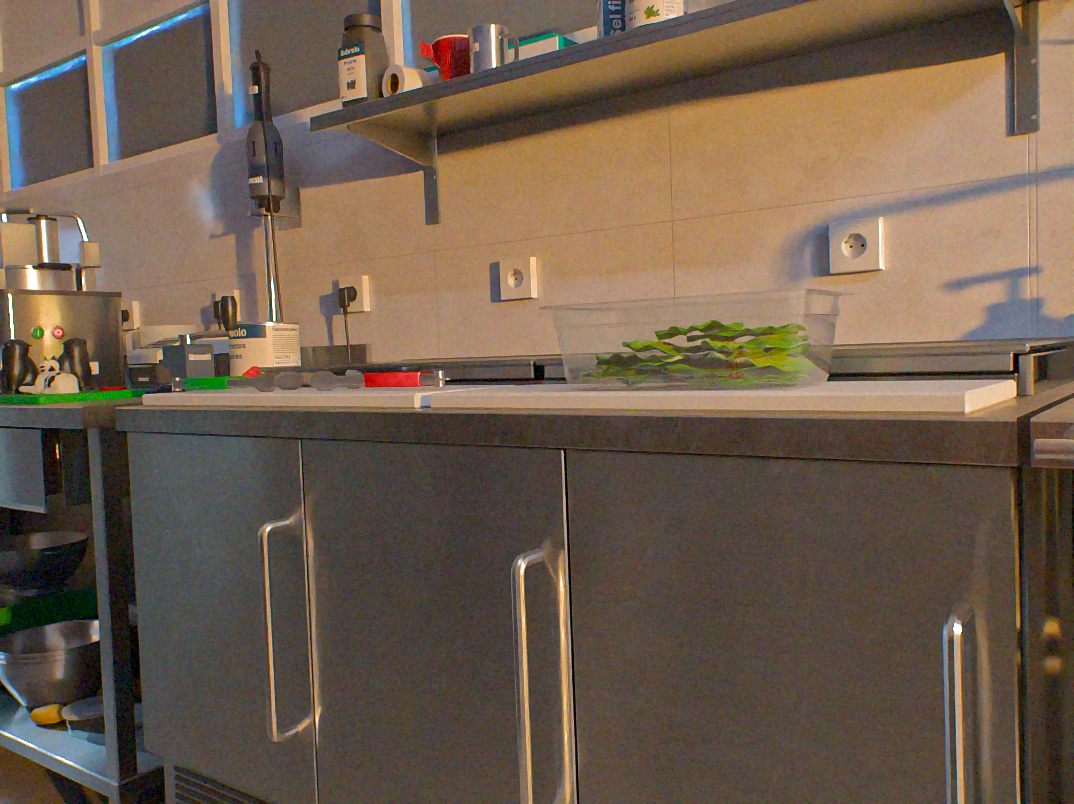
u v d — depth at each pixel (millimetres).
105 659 1731
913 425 807
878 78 1496
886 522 840
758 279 1636
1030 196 1378
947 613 782
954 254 1444
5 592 2971
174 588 1534
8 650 2203
